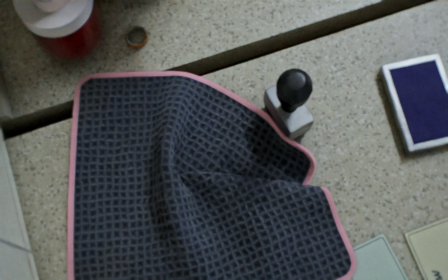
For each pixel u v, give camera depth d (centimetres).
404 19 62.8
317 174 58.2
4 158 57.1
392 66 60.1
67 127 59.7
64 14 53.4
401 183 57.9
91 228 56.6
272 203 56.1
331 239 56.2
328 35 62.5
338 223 56.6
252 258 55.5
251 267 55.4
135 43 61.4
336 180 58.1
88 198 57.4
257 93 60.6
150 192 57.1
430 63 60.0
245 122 59.5
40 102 60.5
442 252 55.9
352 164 58.5
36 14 53.4
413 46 62.0
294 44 66.4
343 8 63.2
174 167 55.8
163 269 55.4
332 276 55.2
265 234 55.6
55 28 53.1
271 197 56.2
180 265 54.7
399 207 57.3
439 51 61.8
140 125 59.5
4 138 63.2
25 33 62.6
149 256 55.8
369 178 58.1
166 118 57.6
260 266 55.3
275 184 56.4
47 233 56.8
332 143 59.1
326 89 60.7
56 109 61.3
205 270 54.8
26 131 63.8
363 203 57.4
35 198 57.7
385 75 59.8
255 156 58.5
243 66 61.5
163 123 57.5
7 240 49.9
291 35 63.9
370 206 57.3
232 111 59.8
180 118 57.9
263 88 60.8
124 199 57.4
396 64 60.1
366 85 60.8
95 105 60.1
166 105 58.7
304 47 62.0
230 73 61.2
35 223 57.1
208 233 56.2
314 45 62.1
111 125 59.5
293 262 55.6
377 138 59.2
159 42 62.3
